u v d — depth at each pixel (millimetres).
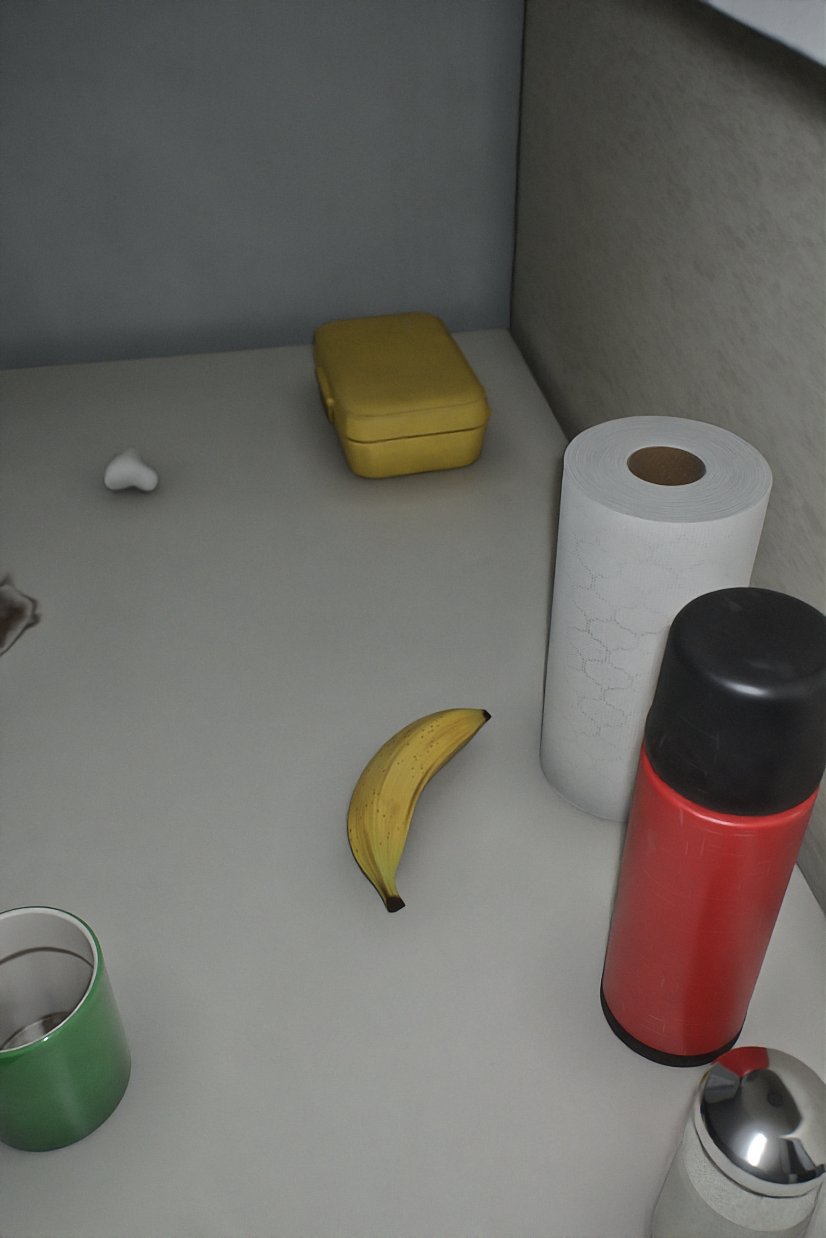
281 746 750
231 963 619
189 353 1268
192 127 1118
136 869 671
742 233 682
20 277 1184
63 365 1208
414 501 986
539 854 676
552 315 1132
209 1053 577
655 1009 539
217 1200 519
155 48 1068
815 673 410
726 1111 416
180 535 949
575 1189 521
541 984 606
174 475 1026
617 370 948
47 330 1225
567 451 604
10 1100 500
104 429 1096
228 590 888
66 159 1118
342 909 646
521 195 1202
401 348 1061
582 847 679
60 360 1249
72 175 1128
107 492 1005
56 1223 512
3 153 1105
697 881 472
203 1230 509
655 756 457
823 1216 510
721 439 613
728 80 677
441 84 1131
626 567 575
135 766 738
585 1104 553
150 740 757
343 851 679
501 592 881
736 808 439
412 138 1160
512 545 931
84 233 1166
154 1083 564
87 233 1166
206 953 624
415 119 1148
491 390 1149
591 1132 542
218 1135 543
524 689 791
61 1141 531
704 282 747
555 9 1007
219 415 1115
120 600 879
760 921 492
